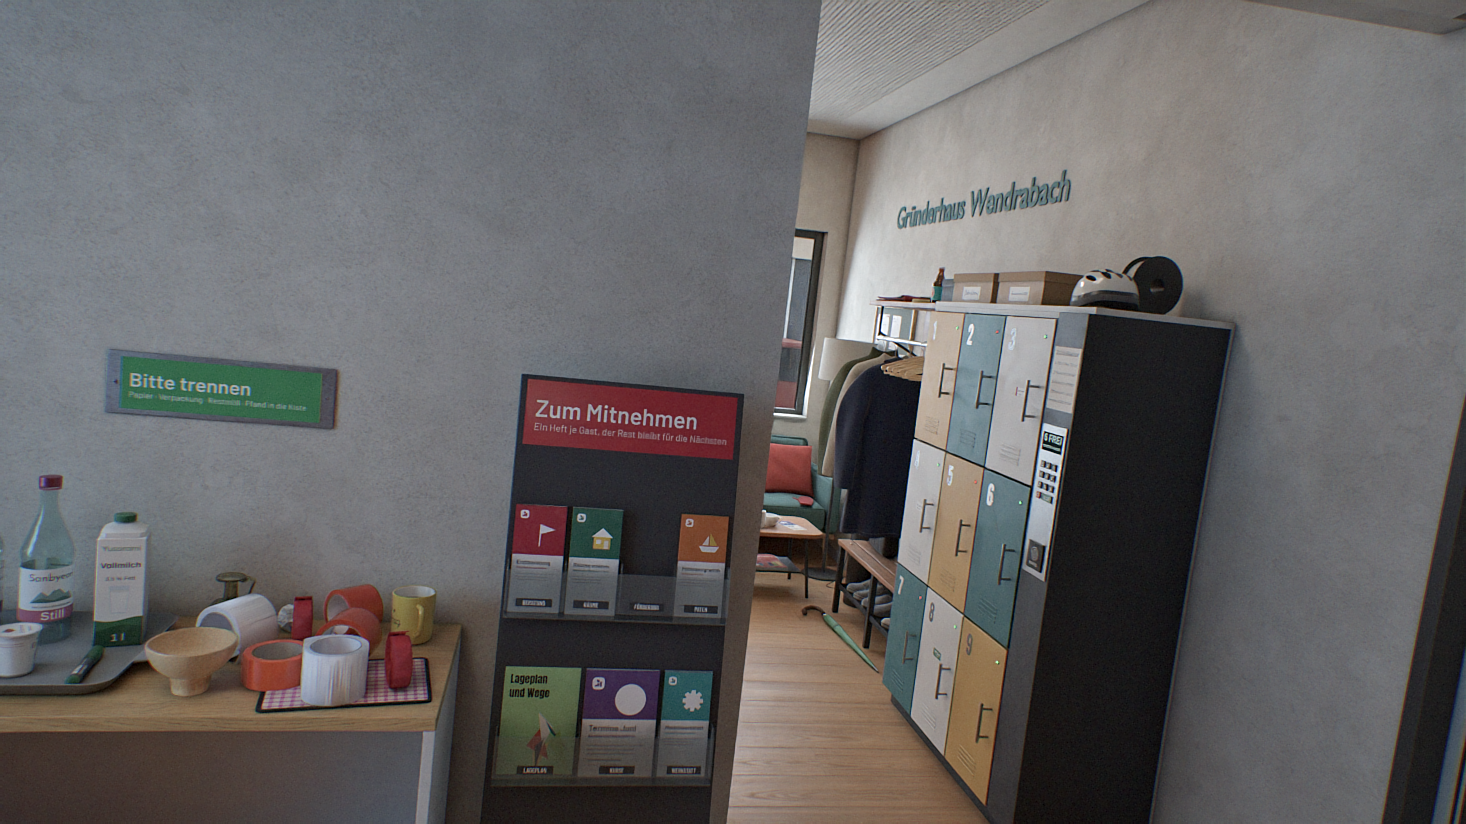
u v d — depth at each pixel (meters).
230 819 1.946
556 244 1.924
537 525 1.851
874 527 4.742
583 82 1.892
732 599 2.103
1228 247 3.000
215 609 1.687
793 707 4.018
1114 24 3.740
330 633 1.723
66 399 1.792
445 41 1.833
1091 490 2.917
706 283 1.995
